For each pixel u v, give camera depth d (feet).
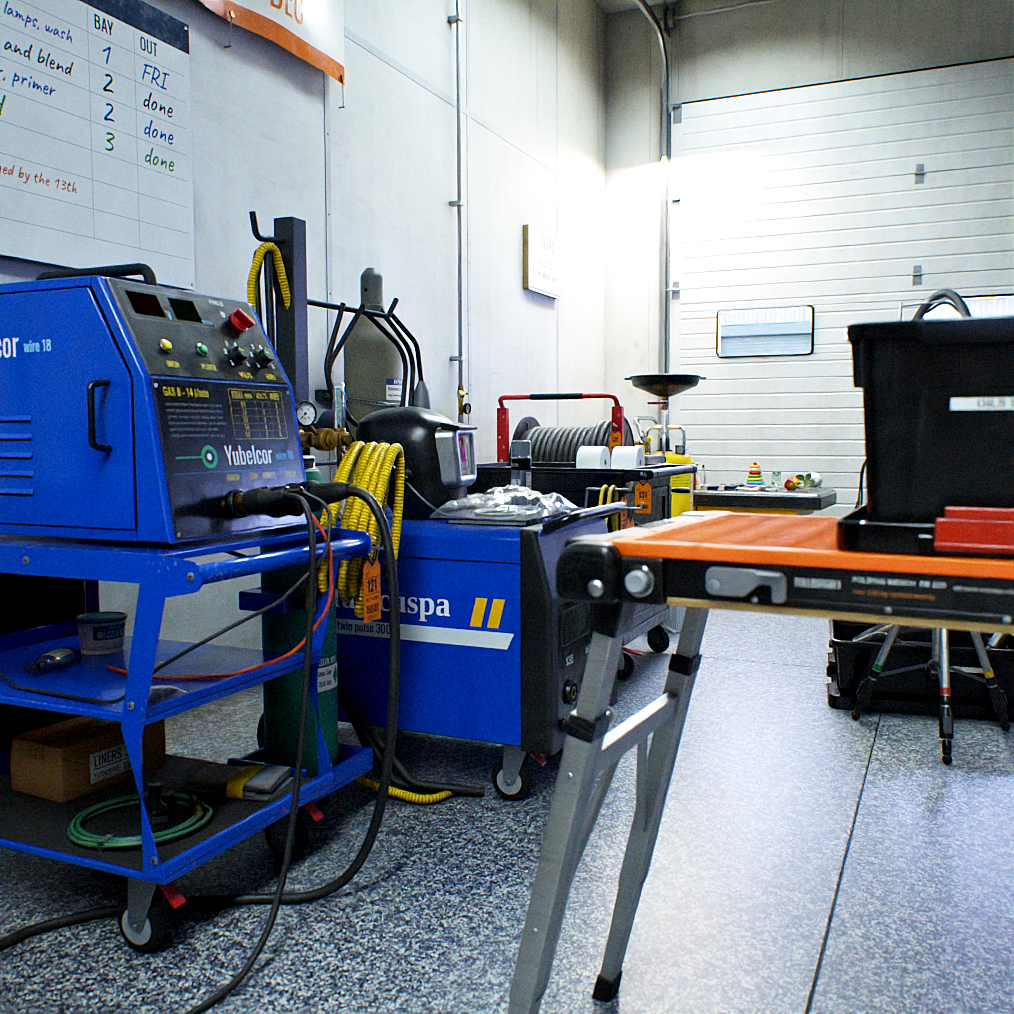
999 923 5.799
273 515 6.081
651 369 22.107
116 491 5.383
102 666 6.375
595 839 7.012
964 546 3.013
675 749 4.857
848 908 5.987
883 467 3.196
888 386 3.161
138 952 5.509
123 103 9.163
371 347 12.143
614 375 22.467
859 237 19.994
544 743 7.408
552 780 8.200
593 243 21.615
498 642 7.535
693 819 7.366
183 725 9.776
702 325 21.402
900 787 8.011
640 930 5.732
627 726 4.200
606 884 6.315
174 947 5.561
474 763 8.627
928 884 6.299
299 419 6.767
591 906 6.024
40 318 5.532
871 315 19.996
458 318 15.514
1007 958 5.414
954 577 3.018
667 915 5.908
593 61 21.323
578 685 7.904
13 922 5.852
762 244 20.779
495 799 7.781
